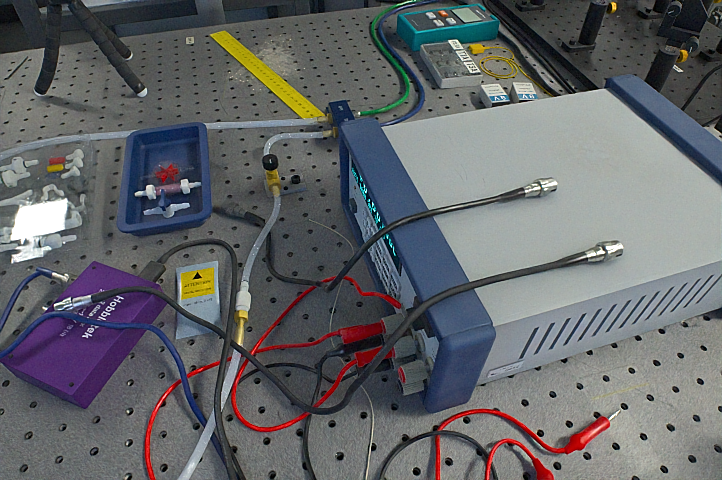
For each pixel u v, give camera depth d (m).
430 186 0.401
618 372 0.398
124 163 0.540
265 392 0.386
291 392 0.386
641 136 0.450
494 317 0.316
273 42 0.779
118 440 0.359
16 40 2.713
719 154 0.421
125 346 0.398
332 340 0.418
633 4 0.860
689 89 0.667
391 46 0.772
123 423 0.367
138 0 0.895
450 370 0.316
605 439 0.361
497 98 0.641
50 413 0.372
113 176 0.559
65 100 0.666
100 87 0.688
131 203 0.510
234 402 0.374
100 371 0.376
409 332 0.387
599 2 0.689
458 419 0.372
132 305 0.406
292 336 0.420
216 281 0.455
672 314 0.402
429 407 0.360
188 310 0.432
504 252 0.354
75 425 0.366
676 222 0.375
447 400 0.355
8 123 0.630
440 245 0.347
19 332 0.425
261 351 0.407
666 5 0.807
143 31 1.467
